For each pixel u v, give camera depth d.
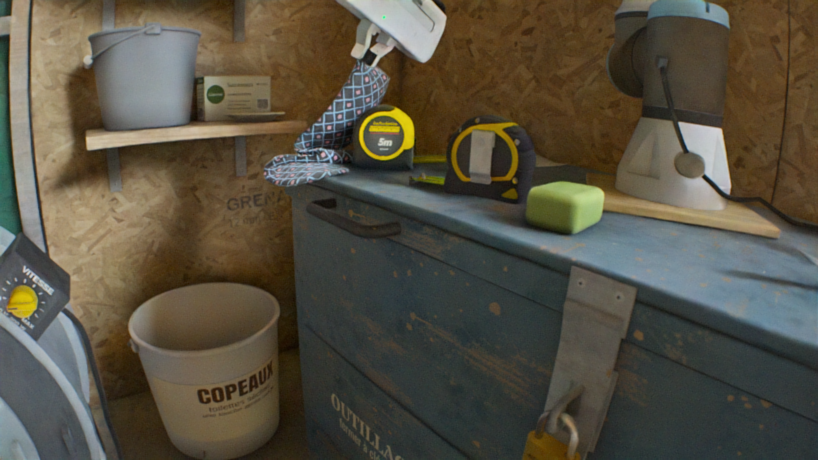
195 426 0.732
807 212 0.495
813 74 0.446
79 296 0.805
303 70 0.999
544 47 0.818
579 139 0.800
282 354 1.162
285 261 1.108
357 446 0.554
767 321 0.178
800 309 0.188
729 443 0.194
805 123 0.474
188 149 0.885
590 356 0.257
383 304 0.445
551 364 0.292
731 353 0.188
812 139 0.470
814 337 0.158
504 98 0.922
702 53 0.349
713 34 0.341
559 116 0.825
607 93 0.735
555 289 0.275
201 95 0.818
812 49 0.436
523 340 0.310
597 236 0.309
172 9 0.776
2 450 0.349
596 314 0.246
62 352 0.473
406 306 0.415
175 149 0.867
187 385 0.696
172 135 0.644
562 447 0.274
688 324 0.207
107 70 0.596
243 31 0.877
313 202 0.457
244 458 0.790
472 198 0.412
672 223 0.358
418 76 1.121
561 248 0.280
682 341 0.210
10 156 0.569
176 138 0.649
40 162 0.696
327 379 0.587
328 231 0.511
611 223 0.347
